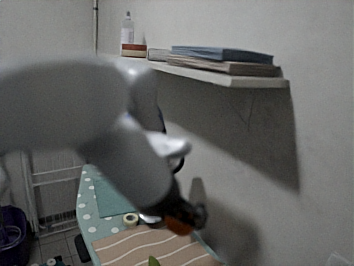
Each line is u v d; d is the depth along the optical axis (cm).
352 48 40.2
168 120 98.3
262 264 63.8
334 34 42.5
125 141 23.3
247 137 64.4
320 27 44.6
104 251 70.6
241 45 62.4
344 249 44.6
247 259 68.6
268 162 59.4
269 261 61.6
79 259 162.6
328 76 44.7
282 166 56.1
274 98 56.0
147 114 50.4
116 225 82.4
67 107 15.4
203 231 86.1
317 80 46.7
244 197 67.5
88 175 112.7
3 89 12.8
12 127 13.4
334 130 44.9
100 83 16.7
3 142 13.4
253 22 58.1
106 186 105.0
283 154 55.5
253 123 62.2
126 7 121.8
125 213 89.0
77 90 15.6
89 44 170.5
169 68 57.5
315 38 45.8
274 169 58.1
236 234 71.7
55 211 196.8
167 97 97.0
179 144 32.2
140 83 41.6
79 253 165.1
